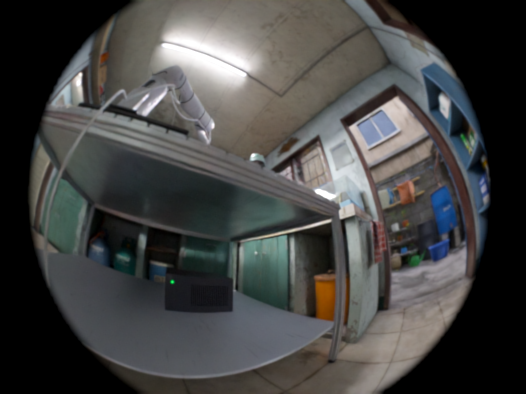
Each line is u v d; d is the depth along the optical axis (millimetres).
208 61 1132
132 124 197
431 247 1042
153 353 120
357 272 539
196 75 1282
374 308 560
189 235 1310
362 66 963
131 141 198
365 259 589
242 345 282
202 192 460
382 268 732
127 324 178
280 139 2359
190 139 273
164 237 1562
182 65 1107
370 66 911
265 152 2679
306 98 1607
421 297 361
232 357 210
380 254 657
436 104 320
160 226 1067
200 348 225
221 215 686
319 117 1769
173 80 340
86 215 681
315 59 1072
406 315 309
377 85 965
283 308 805
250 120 2014
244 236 1182
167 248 1201
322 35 761
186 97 462
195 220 810
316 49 951
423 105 495
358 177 1145
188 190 449
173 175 364
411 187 1772
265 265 1116
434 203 1276
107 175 341
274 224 815
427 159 1657
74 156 195
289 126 2090
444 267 430
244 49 1034
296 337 325
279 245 1056
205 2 369
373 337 309
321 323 405
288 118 1951
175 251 1585
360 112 1239
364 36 559
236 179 321
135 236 1318
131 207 681
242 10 556
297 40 890
